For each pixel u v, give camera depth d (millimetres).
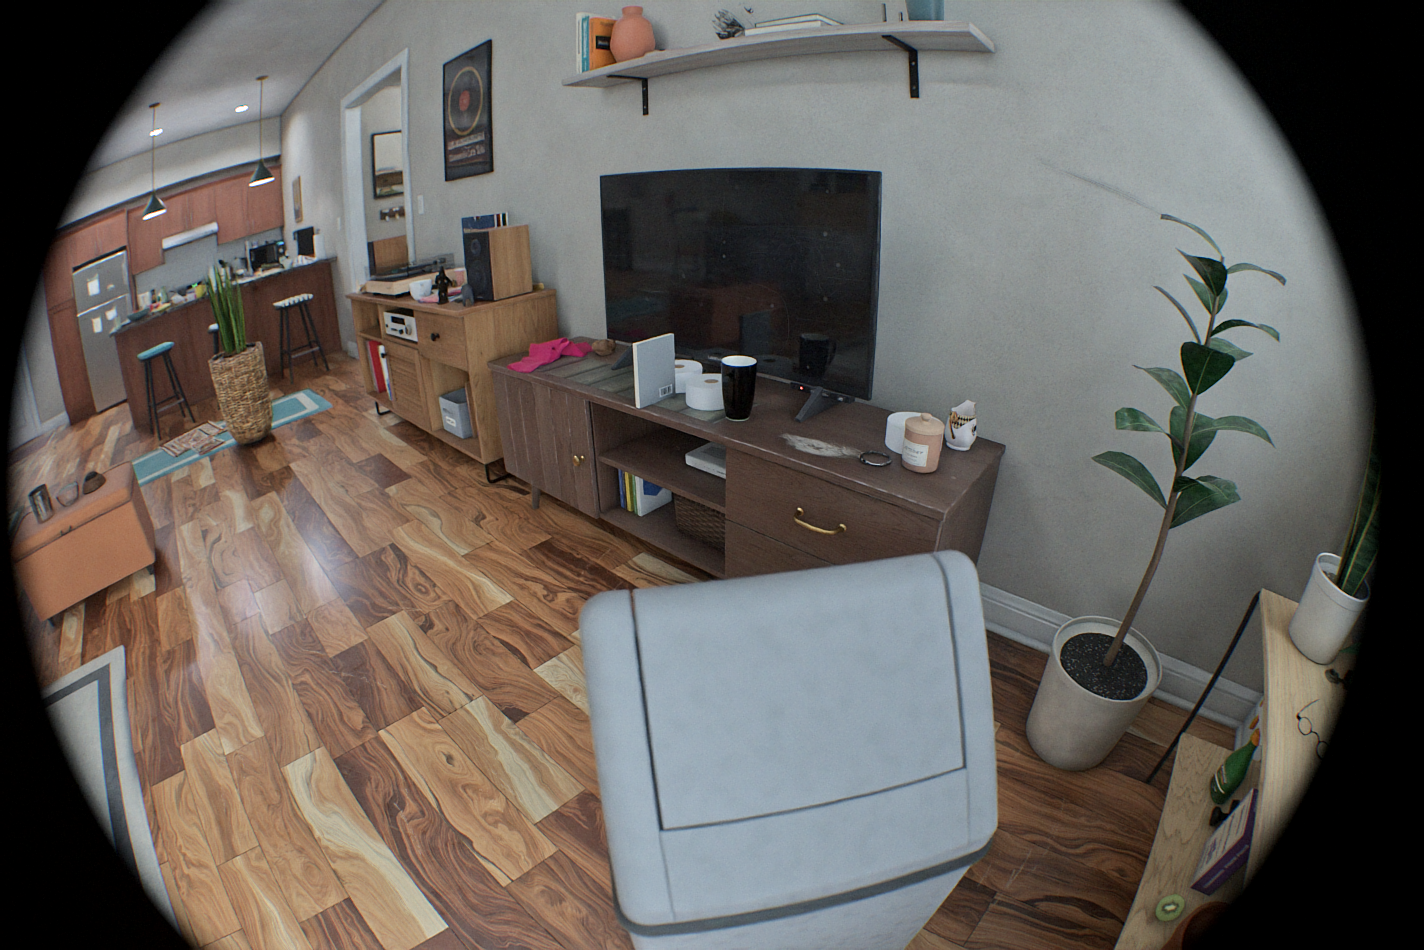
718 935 451
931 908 522
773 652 472
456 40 2365
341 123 3651
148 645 1457
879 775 454
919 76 1211
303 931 775
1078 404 1280
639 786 436
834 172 1285
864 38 1137
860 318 1398
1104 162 1002
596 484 1918
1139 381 1145
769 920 433
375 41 2957
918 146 1306
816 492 1325
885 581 497
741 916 427
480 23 2200
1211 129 765
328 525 2226
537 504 2329
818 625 481
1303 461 859
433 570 1966
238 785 1073
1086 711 1053
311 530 2189
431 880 966
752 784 444
